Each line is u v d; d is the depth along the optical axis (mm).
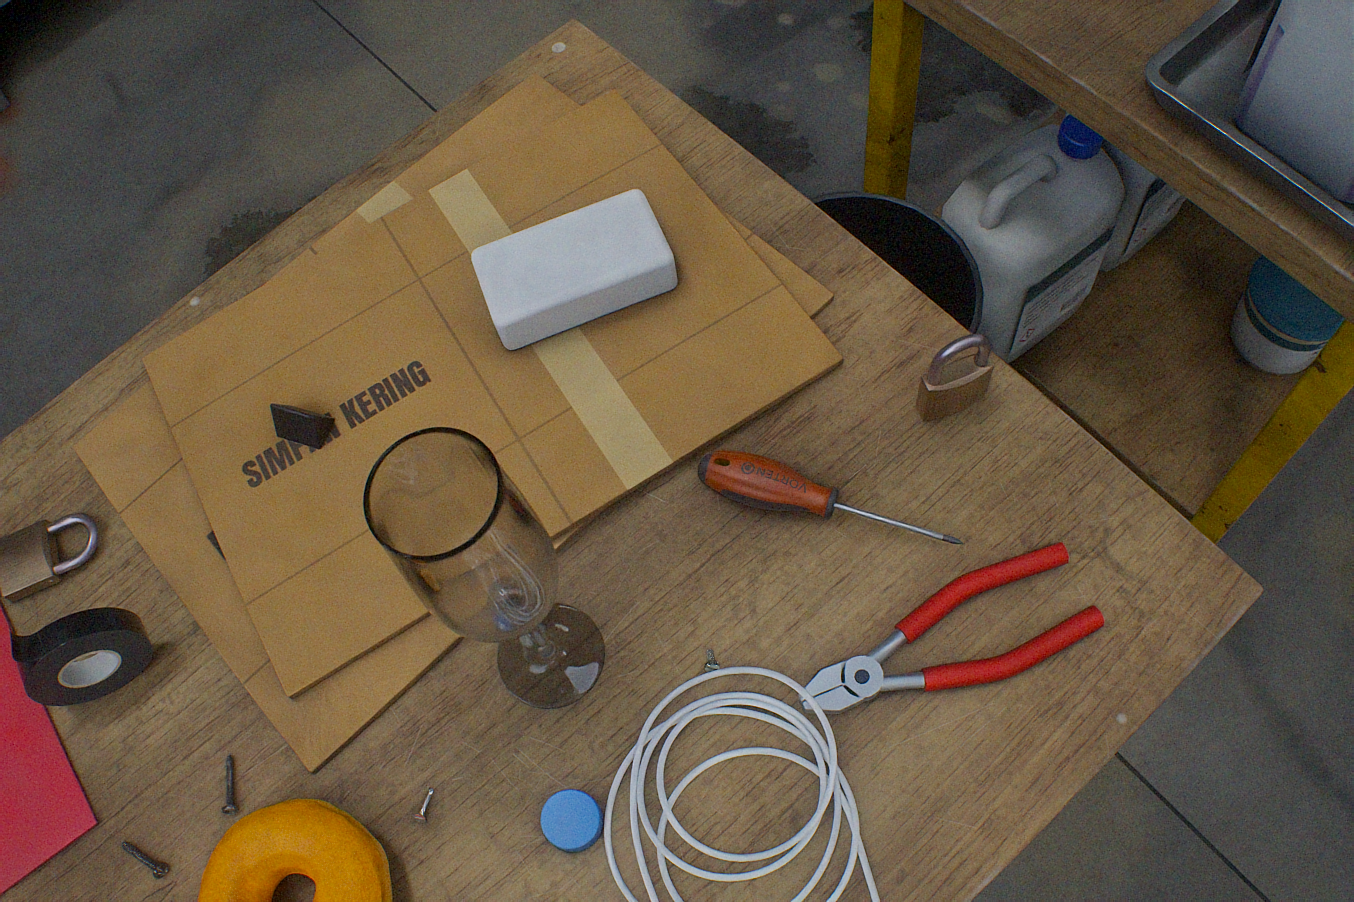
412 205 724
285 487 644
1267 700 1304
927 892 526
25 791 590
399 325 684
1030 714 557
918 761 553
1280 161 708
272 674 602
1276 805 1250
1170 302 1286
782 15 1867
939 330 656
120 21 2072
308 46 1966
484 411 651
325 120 1877
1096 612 563
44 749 599
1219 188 747
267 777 584
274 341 690
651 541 619
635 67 771
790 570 604
